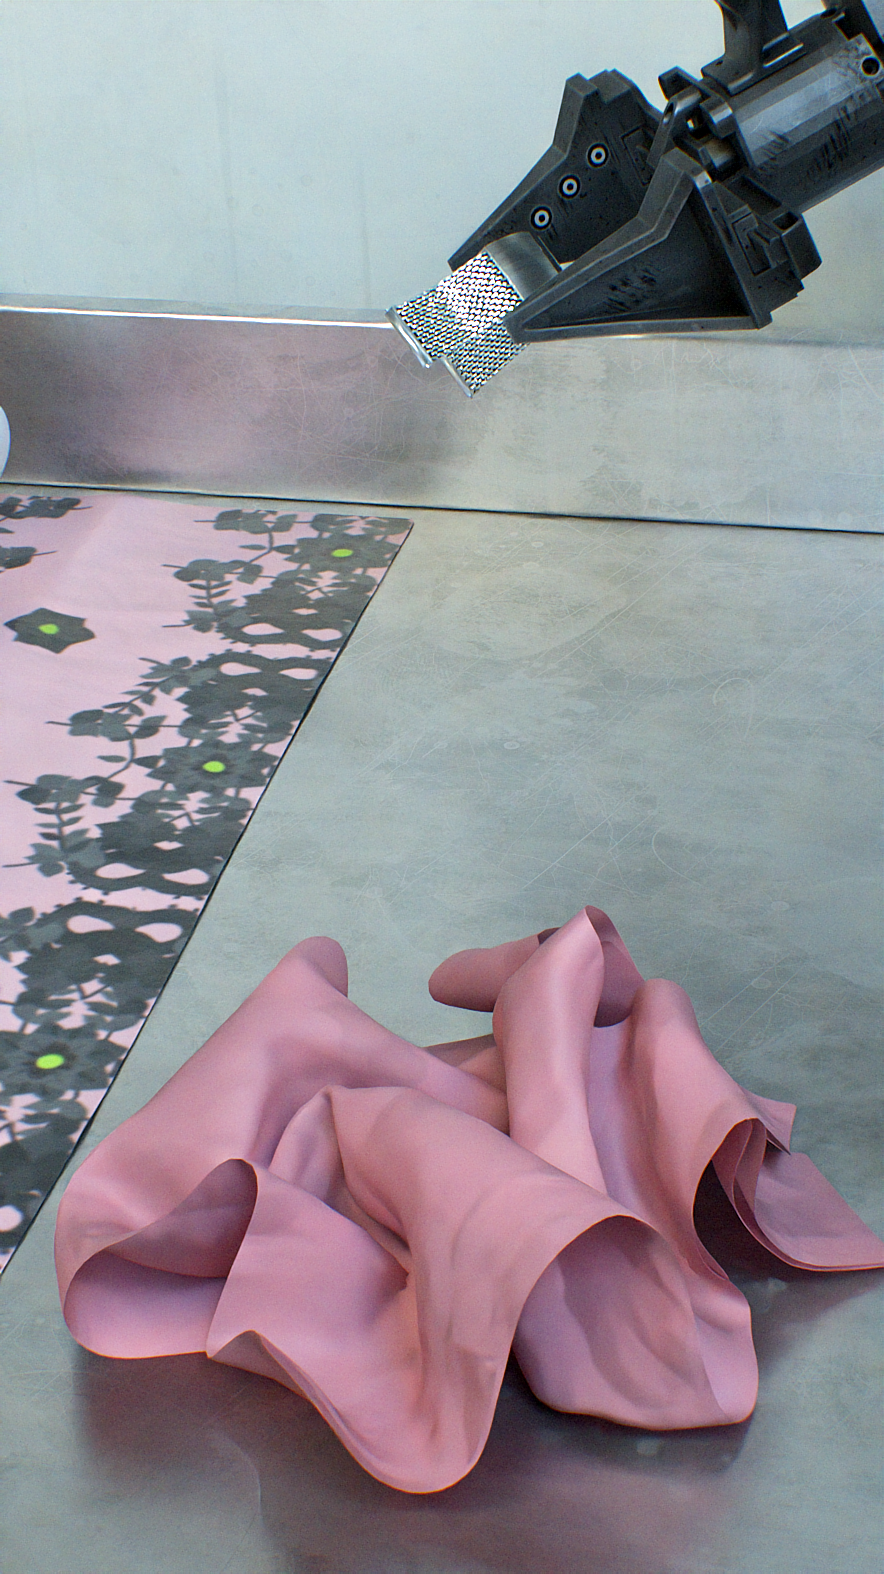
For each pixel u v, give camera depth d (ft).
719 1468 2.403
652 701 3.566
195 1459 2.434
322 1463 2.425
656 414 3.942
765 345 3.864
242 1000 3.029
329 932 3.137
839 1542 2.325
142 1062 2.938
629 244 3.264
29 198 4.375
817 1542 2.326
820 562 3.889
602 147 3.533
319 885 3.221
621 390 3.937
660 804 3.348
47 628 3.769
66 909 3.187
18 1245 2.690
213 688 3.623
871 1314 2.563
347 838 3.307
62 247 4.400
